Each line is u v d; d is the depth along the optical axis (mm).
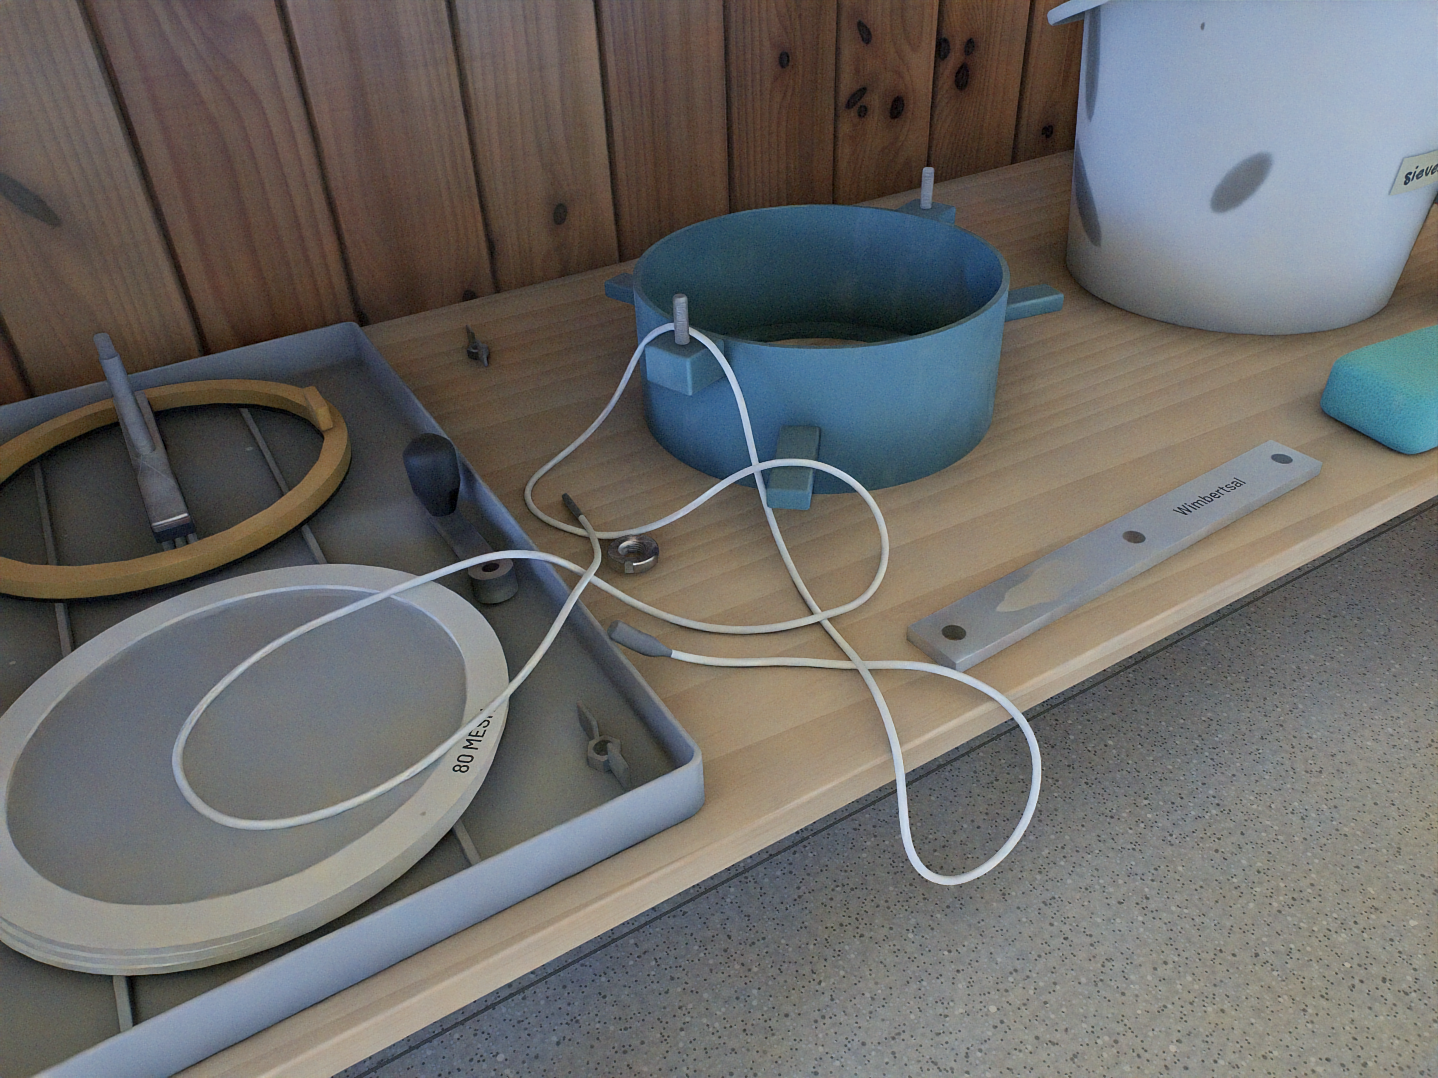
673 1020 677
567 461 650
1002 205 989
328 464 613
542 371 749
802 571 555
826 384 572
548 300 848
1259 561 548
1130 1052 651
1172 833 780
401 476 637
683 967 706
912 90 1005
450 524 577
